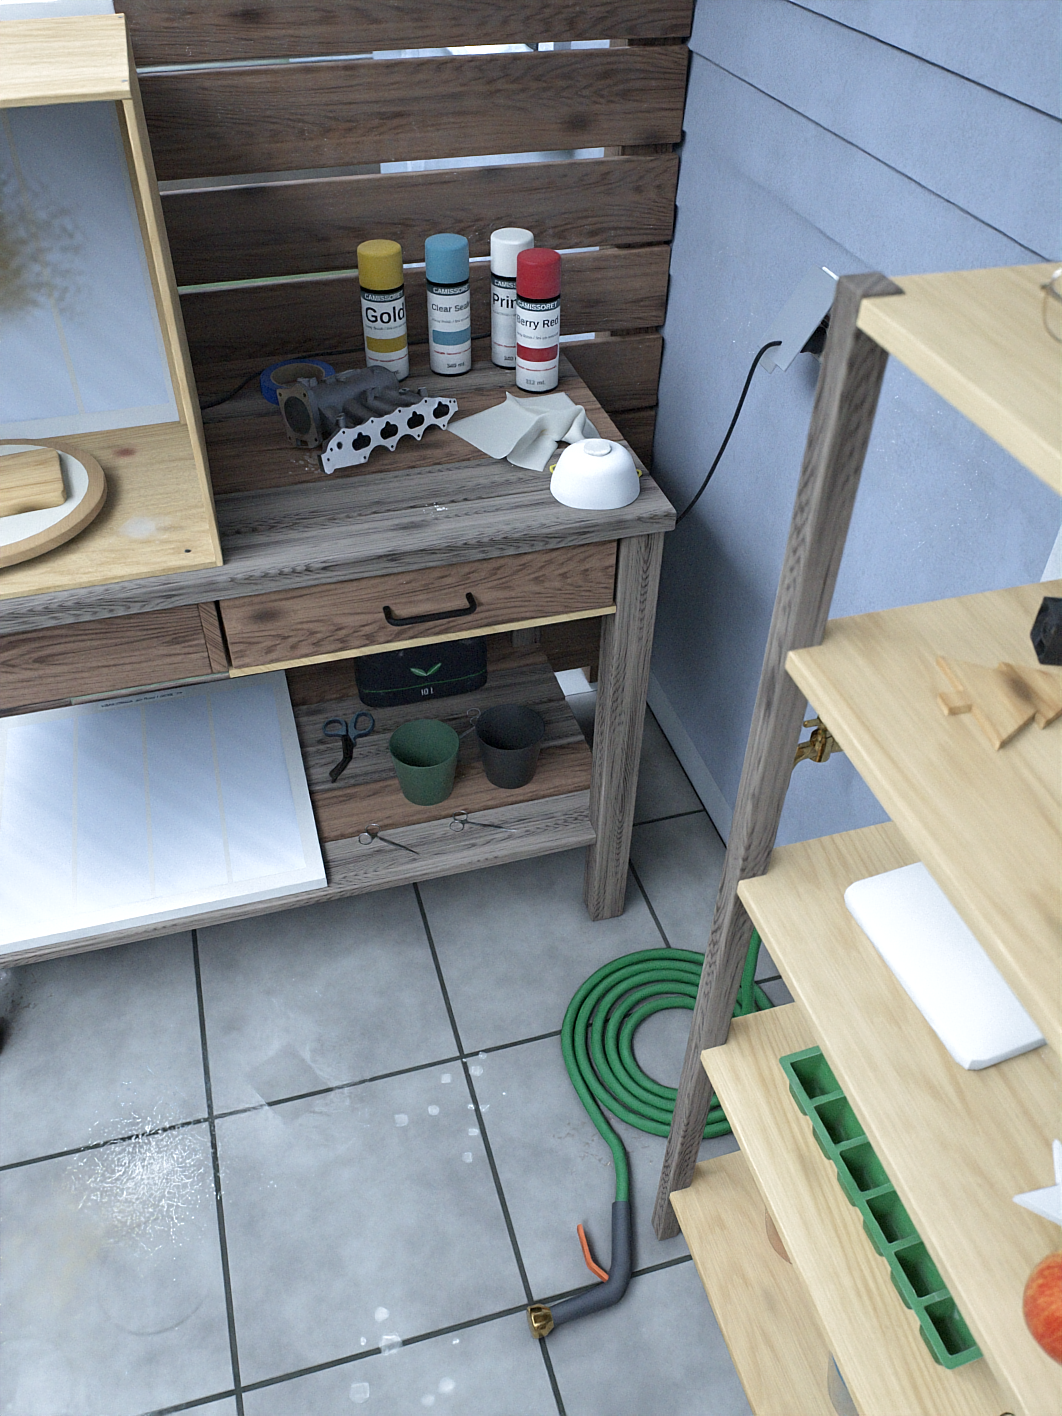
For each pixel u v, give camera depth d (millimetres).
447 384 1733
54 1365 1478
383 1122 1748
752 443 1752
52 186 1370
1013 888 705
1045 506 1123
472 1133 1738
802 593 840
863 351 714
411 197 1712
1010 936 677
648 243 1890
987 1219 828
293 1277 1572
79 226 1409
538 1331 1494
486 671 2158
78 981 1929
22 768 1963
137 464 1524
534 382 1698
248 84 1548
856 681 852
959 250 1185
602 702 1720
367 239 1735
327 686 2174
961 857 723
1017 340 649
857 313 696
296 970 1955
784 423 1632
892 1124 884
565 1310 1515
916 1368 1023
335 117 1608
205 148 1586
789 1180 1156
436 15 1558
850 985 980
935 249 1221
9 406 1531
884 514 1423
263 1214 1637
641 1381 1479
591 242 1840
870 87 1278
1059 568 1097
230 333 1770
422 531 1428
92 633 1356
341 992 1923
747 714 1937
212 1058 1825
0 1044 1835
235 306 1745
